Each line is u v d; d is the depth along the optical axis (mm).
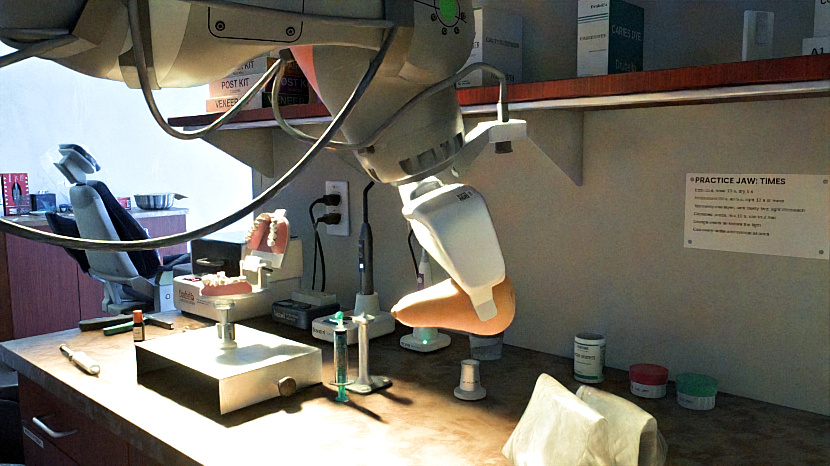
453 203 539
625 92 682
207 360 883
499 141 598
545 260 1054
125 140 4552
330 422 798
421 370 987
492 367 997
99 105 4409
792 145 802
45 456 1122
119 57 412
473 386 865
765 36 639
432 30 490
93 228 3000
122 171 4552
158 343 966
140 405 860
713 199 869
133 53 412
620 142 950
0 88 3982
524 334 1095
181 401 872
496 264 533
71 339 1178
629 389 898
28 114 4103
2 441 1333
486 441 740
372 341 1143
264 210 1568
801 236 803
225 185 5143
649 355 951
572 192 1010
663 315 931
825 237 786
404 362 1026
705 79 625
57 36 374
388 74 507
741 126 839
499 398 870
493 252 531
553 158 930
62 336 1198
